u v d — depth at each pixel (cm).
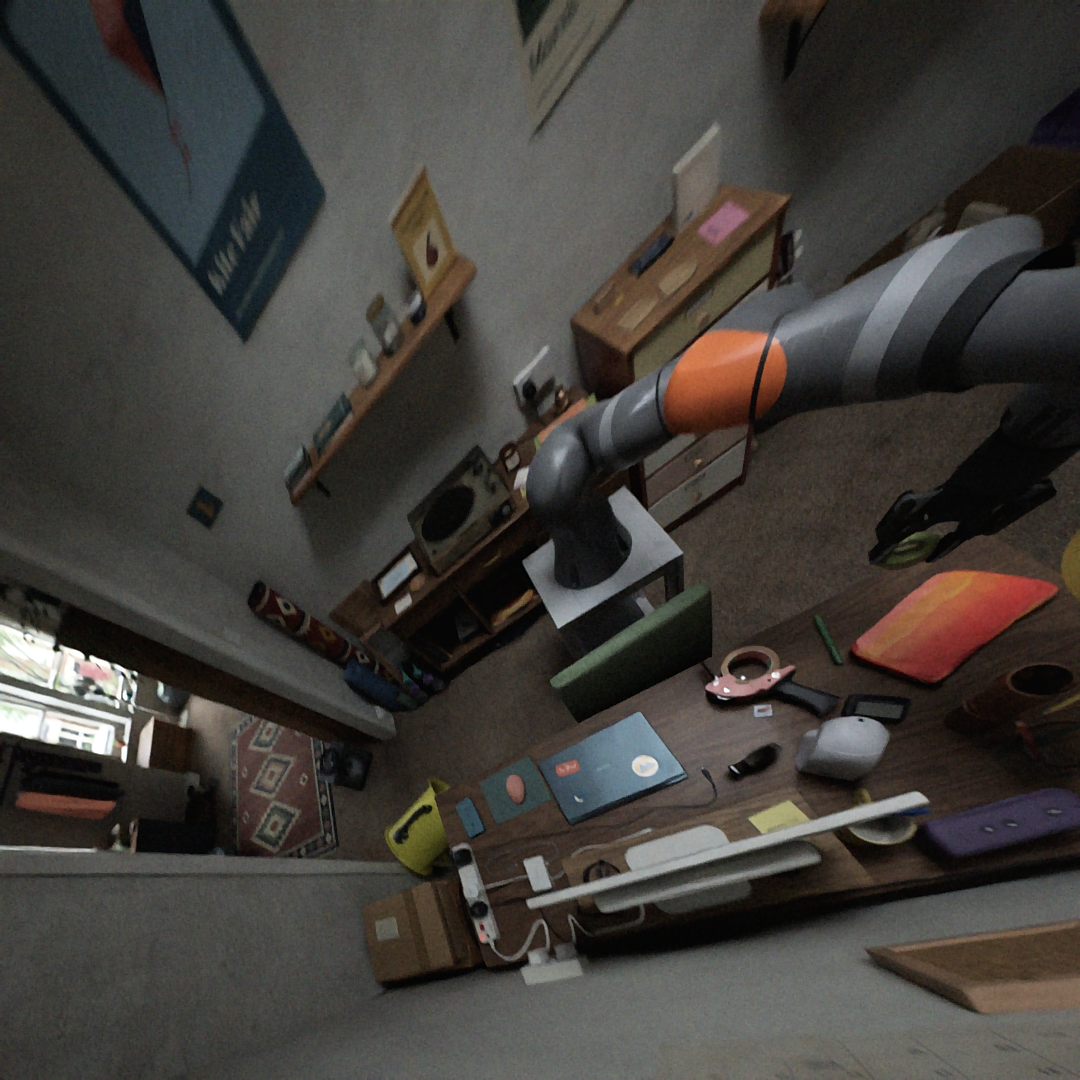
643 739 98.4
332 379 132.8
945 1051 23.9
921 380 41.6
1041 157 112.7
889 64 102.9
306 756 323.9
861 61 101.5
